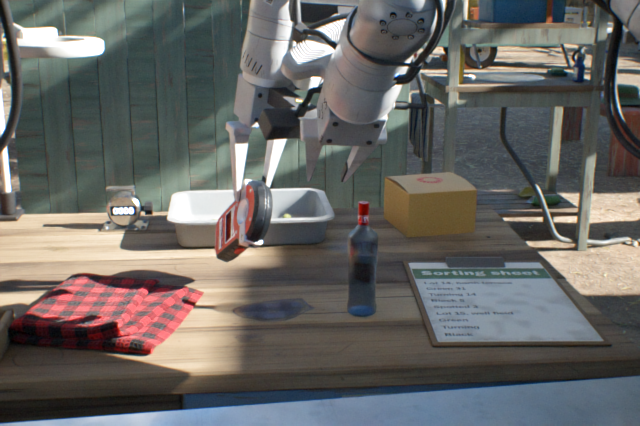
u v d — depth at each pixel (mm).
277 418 906
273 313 1171
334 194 3980
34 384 984
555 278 1299
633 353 1055
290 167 3926
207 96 3804
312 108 1055
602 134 7104
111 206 1529
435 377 1028
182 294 1200
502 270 1329
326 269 1344
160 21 3698
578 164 6012
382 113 841
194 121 3829
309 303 1208
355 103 817
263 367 1014
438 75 4272
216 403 1032
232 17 3721
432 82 4144
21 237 1496
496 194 4490
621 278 3801
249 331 1114
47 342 1056
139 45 3718
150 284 1218
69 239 1486
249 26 1092
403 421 902
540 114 8059
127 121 3802
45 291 1249
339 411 921
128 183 3879
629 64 12307
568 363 1039
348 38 749
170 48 3733
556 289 1251
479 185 5420
